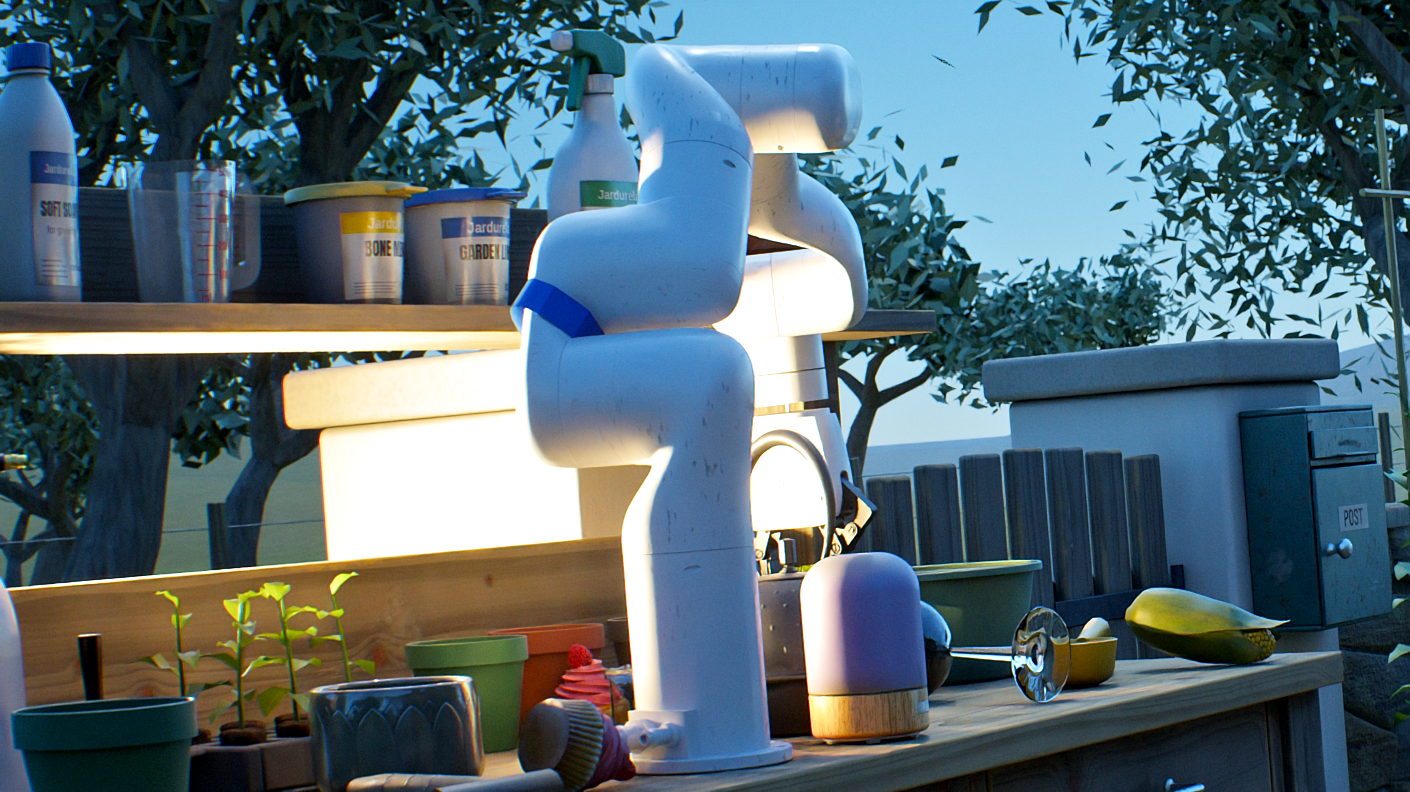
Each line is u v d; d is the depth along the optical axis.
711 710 2.148
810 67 2.353
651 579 2.153
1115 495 4.126
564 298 2.203
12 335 2.031
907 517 3.654
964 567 3.038
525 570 2.767
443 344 2.623
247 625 2.122
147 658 2.148
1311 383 4.526
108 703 1.715
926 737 2.311
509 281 2.779
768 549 2.799
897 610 2.288
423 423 3.037
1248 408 4.322
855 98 2.429
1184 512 4.272
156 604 2.337
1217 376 4.221
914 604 2.305
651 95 2.292
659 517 2.150
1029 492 3.920
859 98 2.461
